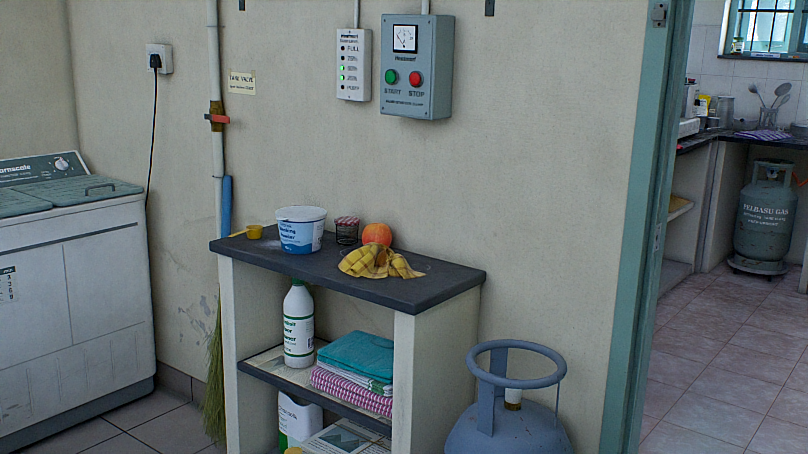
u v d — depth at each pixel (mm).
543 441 1641
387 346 2025
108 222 2566
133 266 2678
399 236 2063
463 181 1895
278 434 2368
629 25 1559
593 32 1610
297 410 2219
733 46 4727
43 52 2820
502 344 1778
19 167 2715
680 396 2992
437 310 1777
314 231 1984
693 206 4386
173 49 2509
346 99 2036
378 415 1894
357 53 1977
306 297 2095
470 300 1896
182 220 2675
